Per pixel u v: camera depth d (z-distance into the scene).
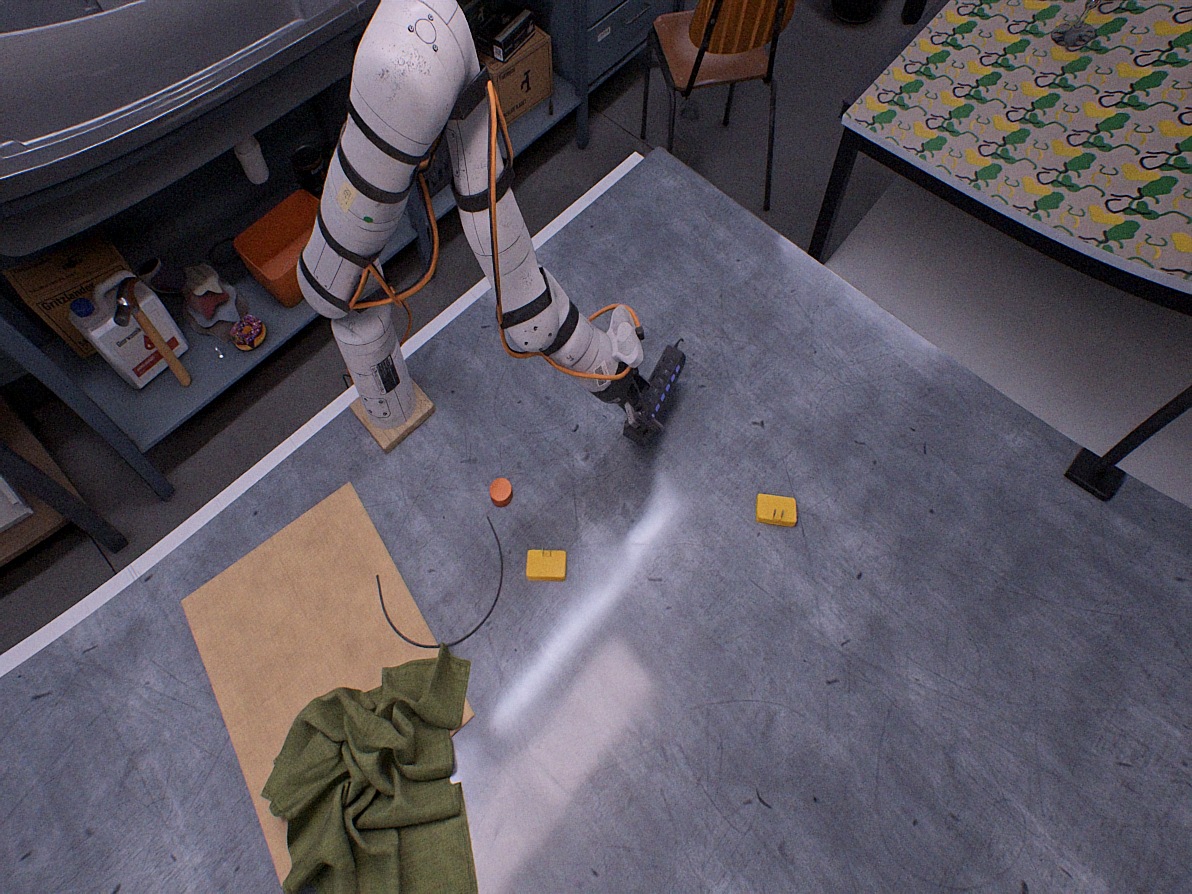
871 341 1.315
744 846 0.912
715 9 2.149
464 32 0.636
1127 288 1.649
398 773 0.933
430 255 0.861
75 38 1.766
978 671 1.018
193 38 1.915
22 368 2.257
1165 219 1.661
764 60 2.500
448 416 1.244
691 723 0.986
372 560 1.107
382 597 1.074
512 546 1.120
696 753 0.967
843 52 3.274
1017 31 2.035
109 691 1.022
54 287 2.042
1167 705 1.004
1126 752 0.974
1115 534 1.121
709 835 0.918
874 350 1.304
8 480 2.027
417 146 0.655
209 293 2.190
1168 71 1.896
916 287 2.246
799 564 1.100
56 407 2.348
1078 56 1.961
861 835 0.917
